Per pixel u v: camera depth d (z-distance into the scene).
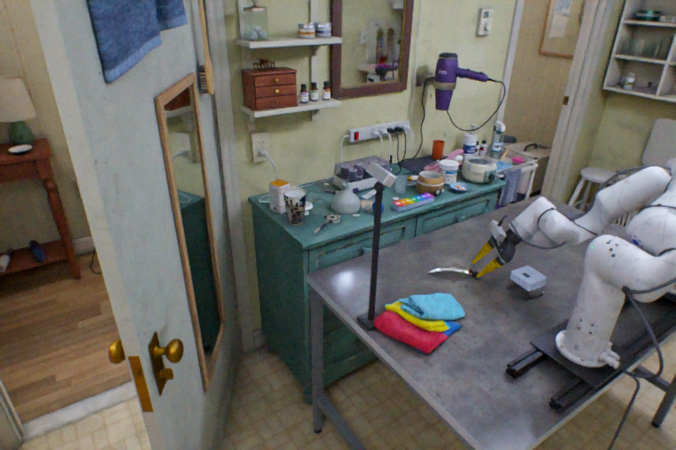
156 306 1.050
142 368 0.975
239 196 1.808
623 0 2.787
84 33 0.726
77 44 0.705
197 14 1.415
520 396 1.039
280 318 1.901
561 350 1.111
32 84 2.445
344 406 1.917
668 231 0.930
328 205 1.774
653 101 2.912
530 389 1.058
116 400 1.917
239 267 1.950
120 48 0.820
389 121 2.113
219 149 1.699
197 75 1.416
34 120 2.516
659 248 0.943
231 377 1.943
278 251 1.731
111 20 0.789
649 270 0.898
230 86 1.627
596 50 2.817
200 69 1.406
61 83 0.693
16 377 2.020
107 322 2.365
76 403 1.900
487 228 1.771
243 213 1.869
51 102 2.528
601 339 1.052
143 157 0.976
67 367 2.081
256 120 1.736
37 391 1.953
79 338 2.254
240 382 2.024
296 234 1.563
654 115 2.927
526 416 0.990
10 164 2.282
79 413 1.853
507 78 2.435
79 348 2.192
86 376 2.036
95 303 2.504
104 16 0.766
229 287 1.913
